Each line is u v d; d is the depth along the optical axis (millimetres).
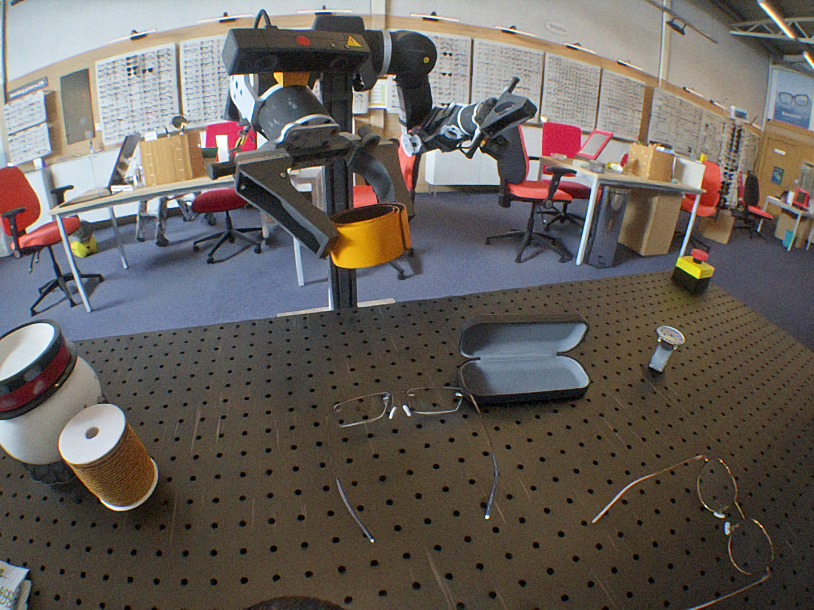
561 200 2440
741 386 373
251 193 247
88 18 2271
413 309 549
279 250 2728
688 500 247
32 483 223
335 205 754
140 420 328
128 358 417
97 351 422
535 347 431
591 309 558
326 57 253
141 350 434
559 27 3675
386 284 2257
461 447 329
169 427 326
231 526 243
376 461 314
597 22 3710
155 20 2602
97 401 283
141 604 166
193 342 458
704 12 3750
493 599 200
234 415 352
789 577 139
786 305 2159
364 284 2252
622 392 386
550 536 242
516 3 3438
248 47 204
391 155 300
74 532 199
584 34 3787
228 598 189
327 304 2033
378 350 460
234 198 2445
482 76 3760
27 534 176
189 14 2699
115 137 2982
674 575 188
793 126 4562
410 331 498
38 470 226
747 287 2441
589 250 2594
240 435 330
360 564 227
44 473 227
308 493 280
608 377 411
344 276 844
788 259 3406
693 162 2526
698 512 233
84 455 203
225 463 298
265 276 2332
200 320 1852
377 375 419
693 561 193
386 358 447
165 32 2705
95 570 177
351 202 761
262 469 298
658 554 208
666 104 4451
